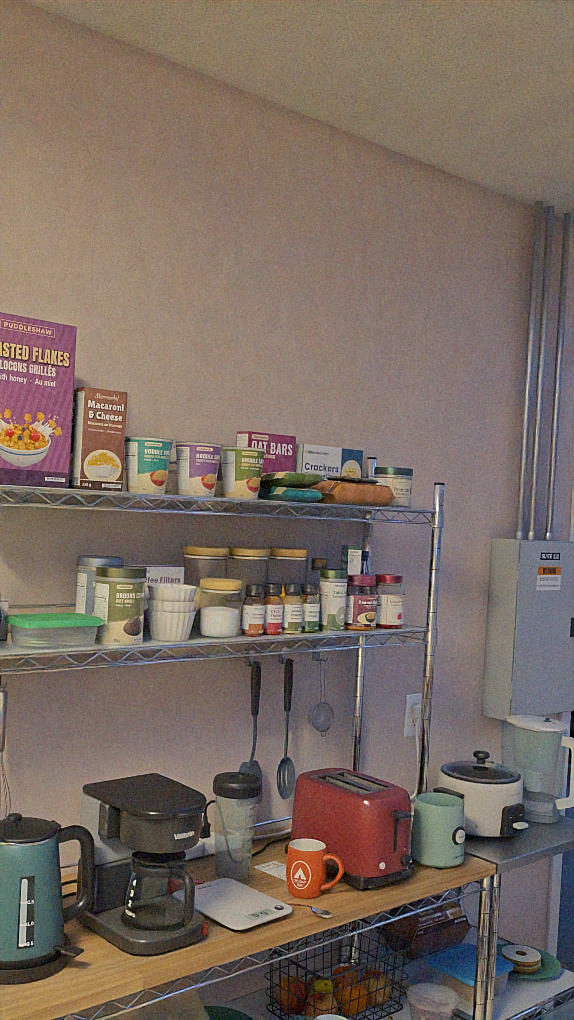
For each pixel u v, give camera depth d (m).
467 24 1.907
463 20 1.892
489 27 1.914
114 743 2.127
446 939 2.640
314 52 2.060
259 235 2.320
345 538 2.550
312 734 2.507
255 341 2.327
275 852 2.241
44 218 1.964
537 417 2.992
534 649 2.936
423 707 2.384
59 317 1.995
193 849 2.160
